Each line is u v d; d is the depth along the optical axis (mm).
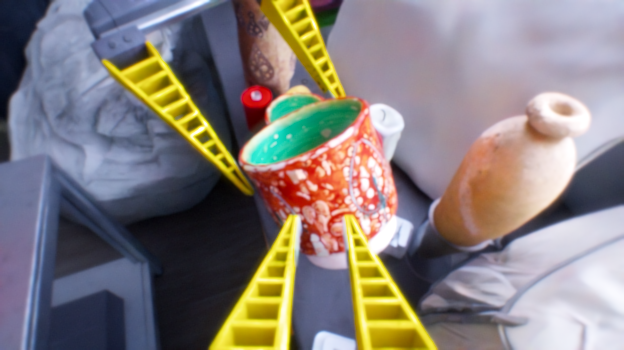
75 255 1163
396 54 432
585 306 176
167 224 1234
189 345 997
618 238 211
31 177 599
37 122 989
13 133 1030
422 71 400
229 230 1220
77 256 1161
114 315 851
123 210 1063
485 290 233
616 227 246
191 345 997
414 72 412
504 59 318
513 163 209
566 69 278
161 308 1059
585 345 155
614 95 258
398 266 388
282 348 96
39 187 586
